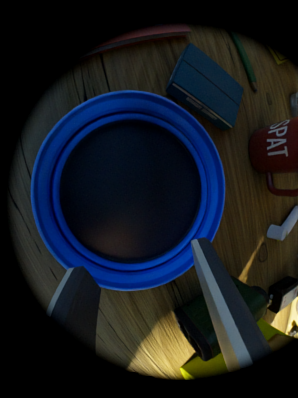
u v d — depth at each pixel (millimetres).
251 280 278
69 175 130
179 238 191
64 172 128
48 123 119
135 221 160
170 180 176
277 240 296
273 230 280
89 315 59
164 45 163
